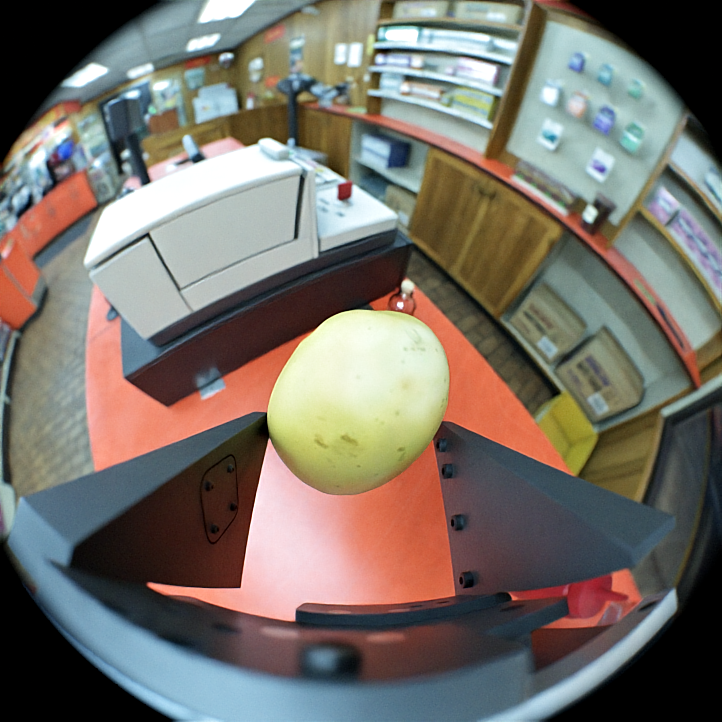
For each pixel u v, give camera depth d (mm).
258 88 2859
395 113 1508
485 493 63
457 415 341
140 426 283
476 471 70
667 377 760
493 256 1323
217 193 160
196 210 159
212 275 219
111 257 135
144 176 259
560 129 694
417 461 306
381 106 1547
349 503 274
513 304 1442
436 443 101
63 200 1756
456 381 367
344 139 1770
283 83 1256
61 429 929
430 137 1237
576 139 700
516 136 964
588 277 1084
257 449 91
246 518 75
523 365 1505
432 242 1683
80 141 1462
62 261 1775
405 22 727
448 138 1307
